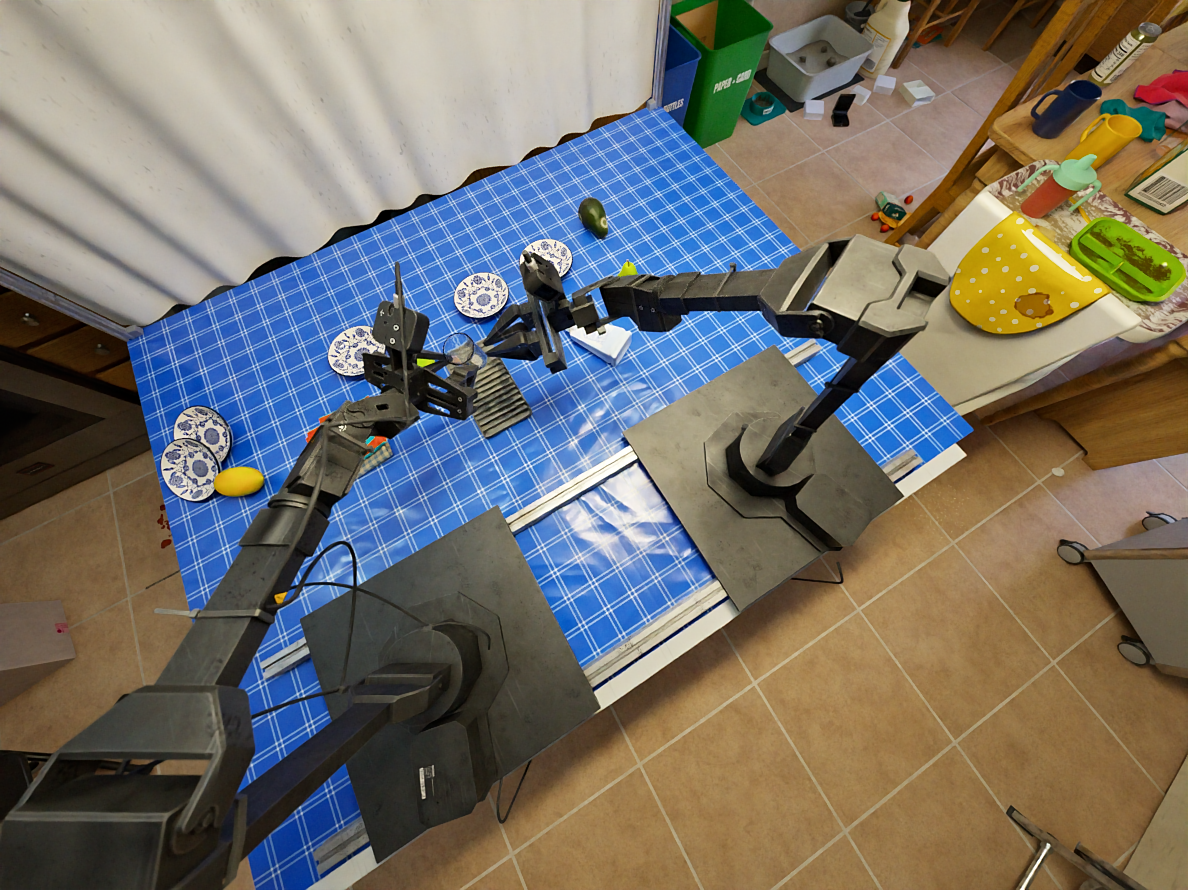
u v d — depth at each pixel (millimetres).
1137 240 899
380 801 564
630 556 701
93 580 1456
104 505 1545
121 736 224
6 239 659
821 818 1199
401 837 551
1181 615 1151
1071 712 1275
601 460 758
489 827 1206
